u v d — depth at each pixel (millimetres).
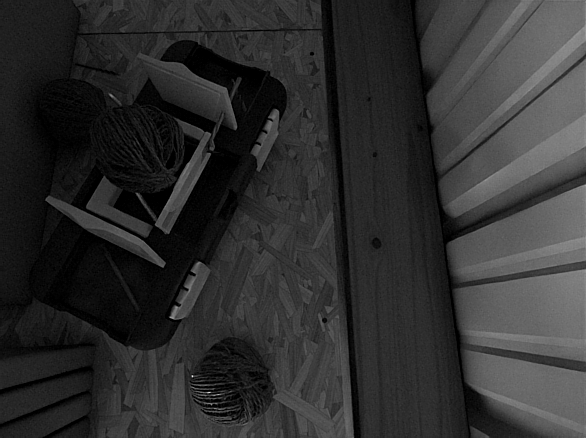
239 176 420
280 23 621
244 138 432
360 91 609
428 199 559
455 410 484
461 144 492
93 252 425
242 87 479
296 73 596
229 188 418
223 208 418
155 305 385
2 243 449
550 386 336
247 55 605
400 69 619
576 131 311
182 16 627
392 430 478
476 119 452
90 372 469
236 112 470
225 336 492
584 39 298
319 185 546
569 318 313
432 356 501
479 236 450
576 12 300
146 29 621
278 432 461
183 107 439
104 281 416
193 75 363
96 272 419
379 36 636
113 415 468
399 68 619
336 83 615
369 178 569
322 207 537
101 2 636
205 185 441
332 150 1511
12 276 466
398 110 599
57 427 396
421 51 618
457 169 502
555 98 324
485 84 432
